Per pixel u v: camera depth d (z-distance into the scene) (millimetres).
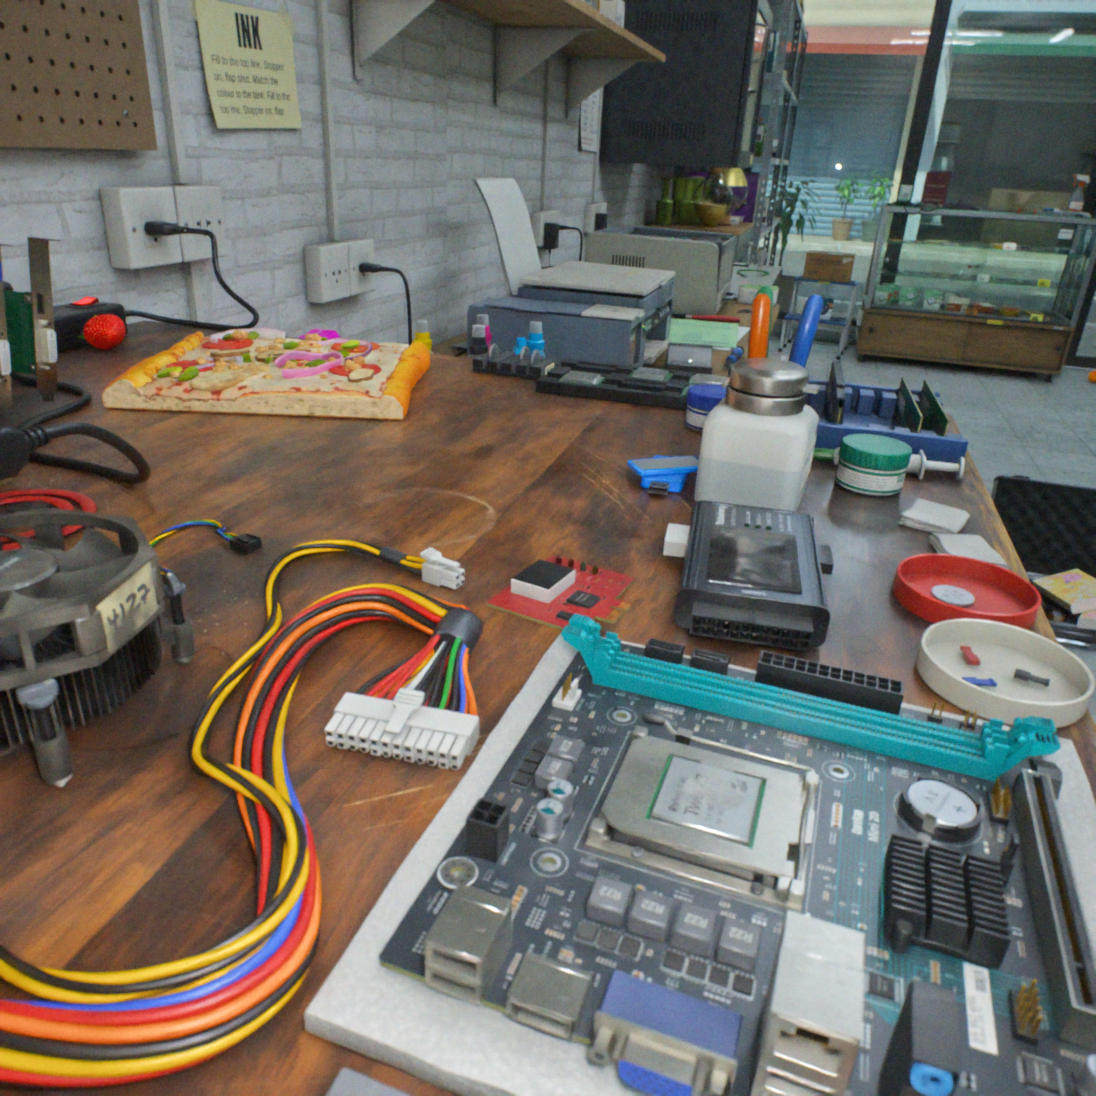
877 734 288
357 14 1303
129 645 296
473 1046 192
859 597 423
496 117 1911
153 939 225
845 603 417
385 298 1559
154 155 975
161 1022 188
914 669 364
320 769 289
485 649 364
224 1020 192
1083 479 3532
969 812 257
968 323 5190
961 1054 192
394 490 527
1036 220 4868
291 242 1255
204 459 562
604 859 241
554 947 213
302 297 1305
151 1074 187
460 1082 188
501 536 471
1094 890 242
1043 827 244
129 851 252
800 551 420
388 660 353
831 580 439
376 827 266
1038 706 324
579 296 1549
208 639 361
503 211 1655
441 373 806
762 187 4013
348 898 240
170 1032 187
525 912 223
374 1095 184
